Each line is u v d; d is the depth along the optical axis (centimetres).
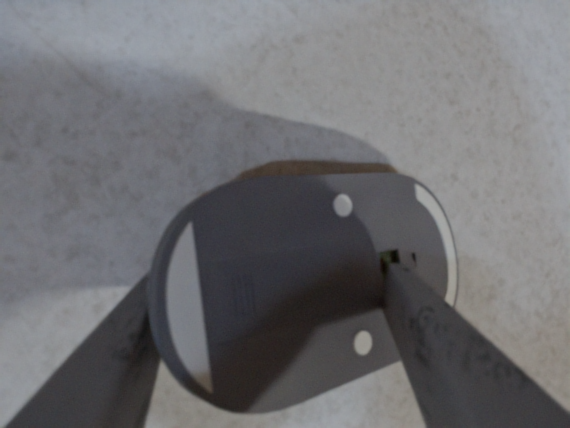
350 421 13.5
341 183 11.3
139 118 12.3
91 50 12.1
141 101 12.4
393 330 10.4
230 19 13.6
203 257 8.7
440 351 7.9
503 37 17.6
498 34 17.5
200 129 12.9
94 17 12.2
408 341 9.4
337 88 14.7
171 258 8.4
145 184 12.2
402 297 9.7
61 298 11.2
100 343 7.9
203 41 13.2
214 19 13.4
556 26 18.7
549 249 17.2
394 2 15.9
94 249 11.6
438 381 7.8
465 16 17.0
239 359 8.9
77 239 11.5
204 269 8.7
